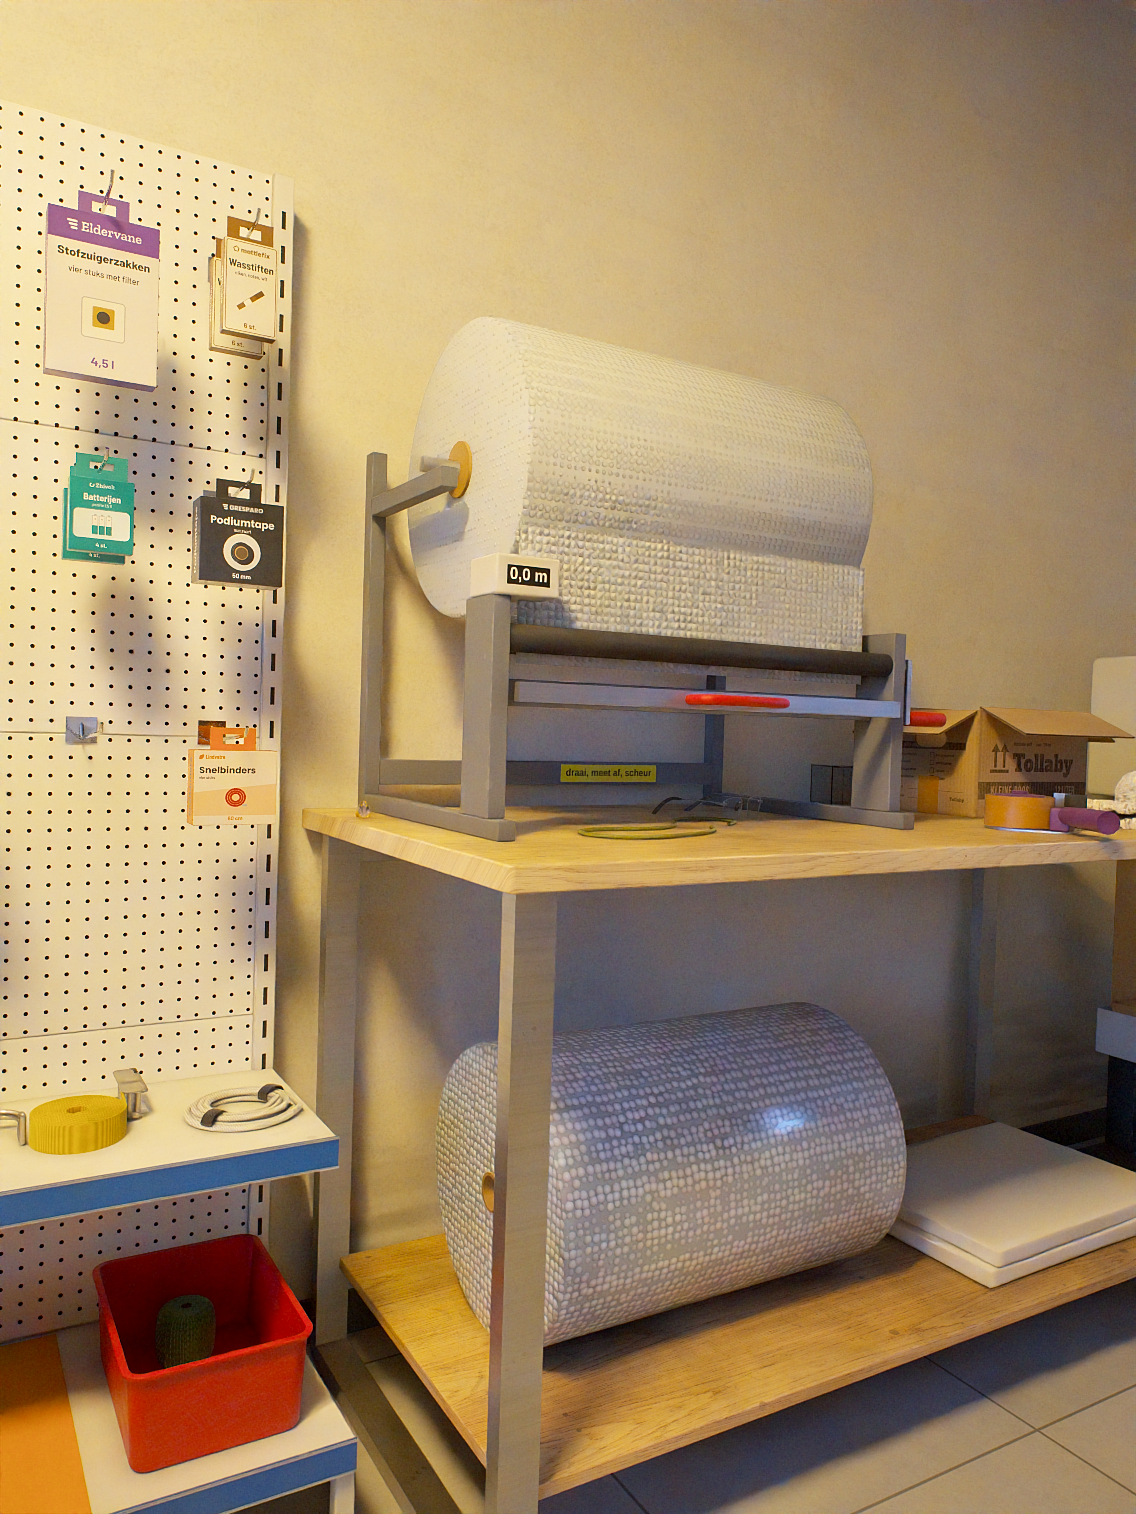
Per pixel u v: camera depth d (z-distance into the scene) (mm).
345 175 1720
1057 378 2599
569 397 1409
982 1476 1489
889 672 1681
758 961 2205
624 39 1966
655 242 2015
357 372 1742
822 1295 1643
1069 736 1924
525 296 1886
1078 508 2657
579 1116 1412
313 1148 1365
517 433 1403
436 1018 1854
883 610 2342
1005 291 2496
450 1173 1632
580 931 1991
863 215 2270
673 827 1568
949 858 1421
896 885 2393
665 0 2006
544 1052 1167
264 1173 1335
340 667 1746
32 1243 1505
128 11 1554
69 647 1500
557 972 1970
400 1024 1821
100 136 1495
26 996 1490
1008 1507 1430
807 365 2210
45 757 1490
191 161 1555
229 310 1421
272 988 1649
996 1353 1788
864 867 1345
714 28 2063
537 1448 1183
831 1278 1695
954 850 1425
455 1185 1616
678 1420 1335
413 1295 1607
